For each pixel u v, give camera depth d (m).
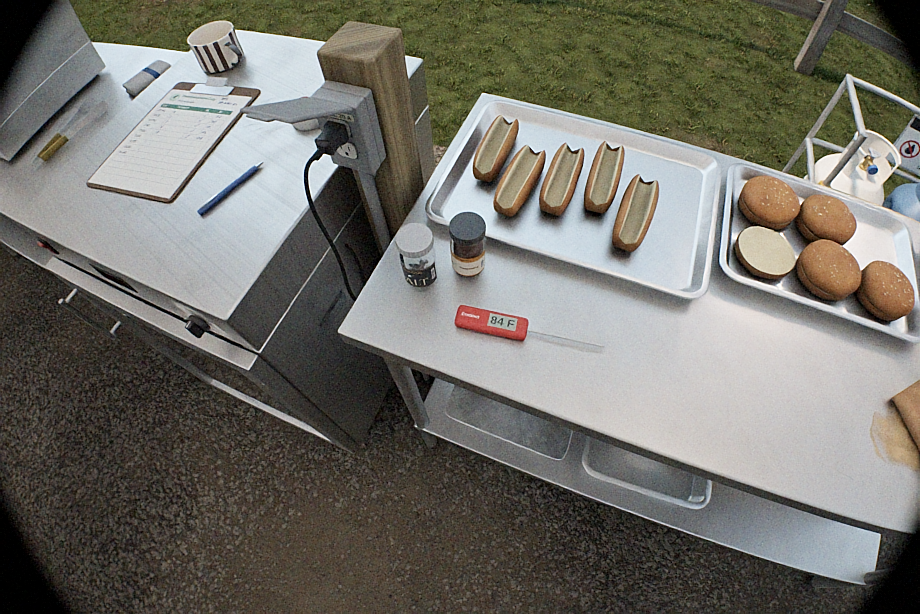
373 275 0.686
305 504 1.338
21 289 1.786
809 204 0.683
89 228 0.693
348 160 0.648
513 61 2.482
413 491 1.353
